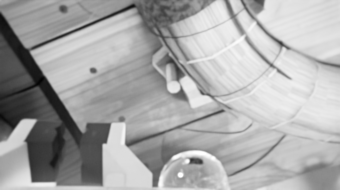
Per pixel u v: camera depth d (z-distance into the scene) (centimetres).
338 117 20.0
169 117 38.6
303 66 19.7
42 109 48.4
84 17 33.1
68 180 54.3
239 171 42.7
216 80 18.8
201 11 16.8
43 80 48.7
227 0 17.1
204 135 40.0
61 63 35.1
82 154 12.2
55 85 36.1
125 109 37.9
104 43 34.3
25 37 33.7
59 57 34.8
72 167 53.2
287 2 32.4
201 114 38.7
